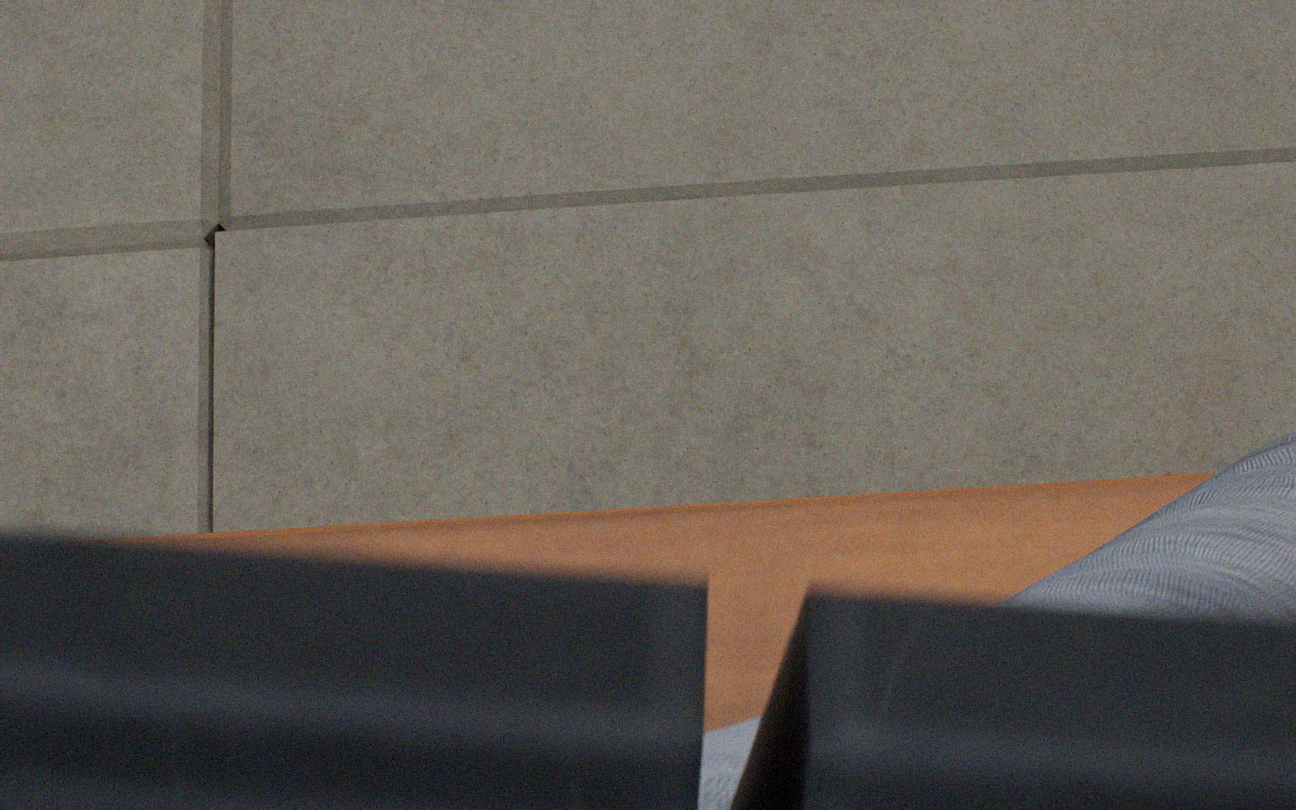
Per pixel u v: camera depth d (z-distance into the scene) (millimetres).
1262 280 1280
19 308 1323
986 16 1324
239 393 1303
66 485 1298
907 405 1277
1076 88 1311
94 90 1349
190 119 1341
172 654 54
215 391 1304
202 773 53
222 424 1300
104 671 53
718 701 373
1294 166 1293
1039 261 1290
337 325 1308
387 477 1287
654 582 57
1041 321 1283
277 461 1293
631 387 1289
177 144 1338
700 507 381
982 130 1309
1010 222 1296
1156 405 1268
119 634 54
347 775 53
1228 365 1270
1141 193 1295
